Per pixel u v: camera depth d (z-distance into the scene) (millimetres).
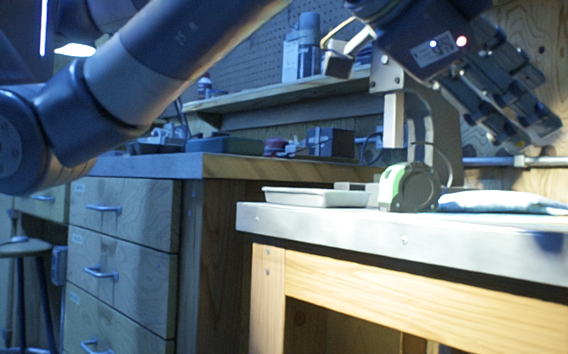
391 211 696
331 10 1581
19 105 438
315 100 1630
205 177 925
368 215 631
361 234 638
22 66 507
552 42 1074
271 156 1008
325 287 715
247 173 939
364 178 1112
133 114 425
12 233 2167
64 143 439
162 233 991
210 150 989
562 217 756
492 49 471
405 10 379
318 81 1419
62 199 1553
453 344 553
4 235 2257
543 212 796
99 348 1241
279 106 1778
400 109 955
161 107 435
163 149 1172
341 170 1073
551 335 473
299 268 761
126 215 1141
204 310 922
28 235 2132
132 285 1097
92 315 1292
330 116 1571
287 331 793
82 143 439
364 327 1161
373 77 972
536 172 1088
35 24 782
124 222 1149
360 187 942
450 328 557
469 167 1213
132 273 1100
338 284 695
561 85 1055
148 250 1039
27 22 759
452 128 1017
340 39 1544
